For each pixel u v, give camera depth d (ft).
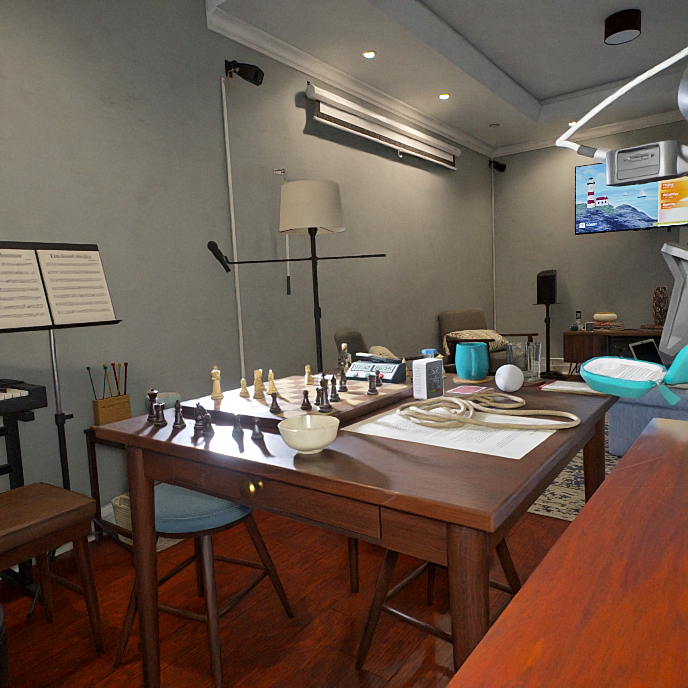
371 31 9.862
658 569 1.470
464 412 3.395
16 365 6.689
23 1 6.702
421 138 14.390
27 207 6.758
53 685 4.679
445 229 16.338
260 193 9.997
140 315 8.040
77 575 6.491
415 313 14.924
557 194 18.000
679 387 8.945
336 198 7.571
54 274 6.255
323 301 11.584
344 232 12.152
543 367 18.835
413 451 2.722
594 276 17.595
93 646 5.159
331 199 7.482
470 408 3.451
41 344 6.919
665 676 1.085
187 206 8.684
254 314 9.932
